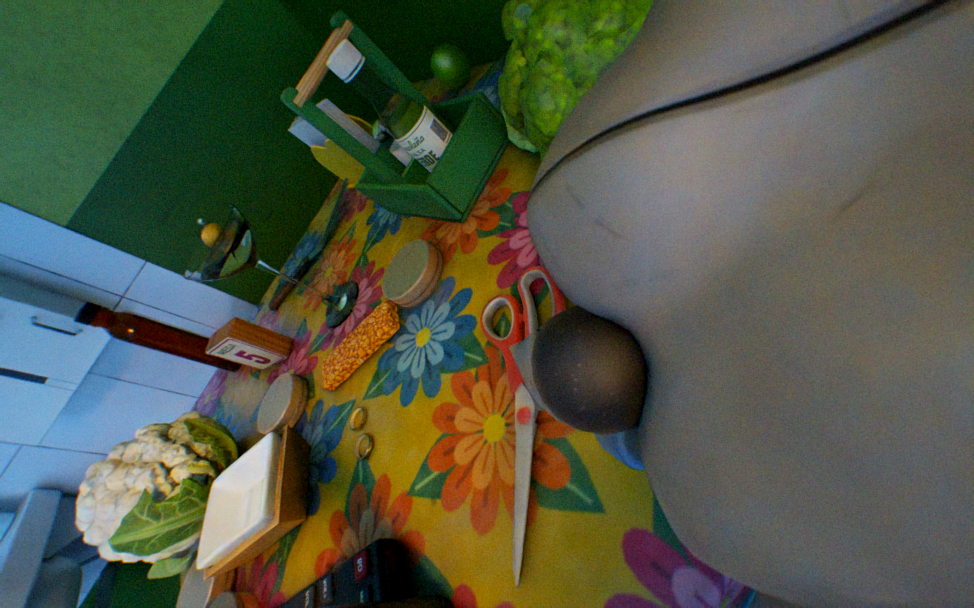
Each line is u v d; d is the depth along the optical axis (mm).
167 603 1221
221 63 932
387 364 404
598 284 51
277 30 978
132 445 439
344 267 577
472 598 242
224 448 476
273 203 1082
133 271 939
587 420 59
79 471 987
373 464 352
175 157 931
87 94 819
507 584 233
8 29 737
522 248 352
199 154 956
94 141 845
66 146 823
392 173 448
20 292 789
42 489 941
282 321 638
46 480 953
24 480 929
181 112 915
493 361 316
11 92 760
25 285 824
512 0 245
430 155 414
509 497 256
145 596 1175
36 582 791
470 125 403
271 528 344
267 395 501
